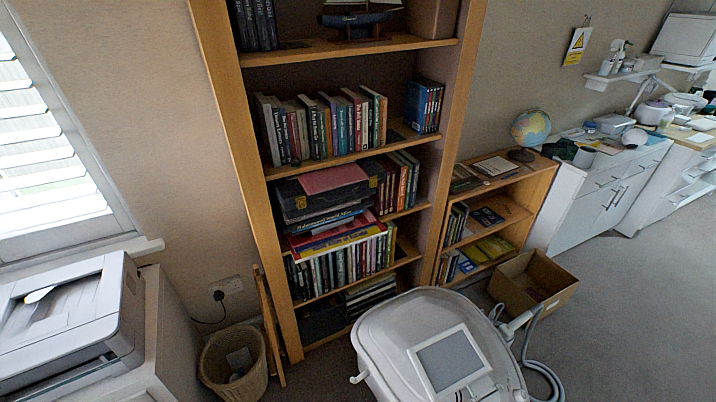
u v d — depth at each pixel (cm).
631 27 185.7
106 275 97.3
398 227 183.1
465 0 97.2
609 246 231.9
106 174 105.8
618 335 174.6
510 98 171.2
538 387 152.8
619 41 169.9
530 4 142.8
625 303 191.6
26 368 74.4
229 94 79.0
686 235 241.1
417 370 105.0
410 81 119.7
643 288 200.6
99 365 84.2
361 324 134.9
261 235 107.7
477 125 170.9
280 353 161.5
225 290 148.2
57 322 84.9
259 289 125.4
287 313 137.5
